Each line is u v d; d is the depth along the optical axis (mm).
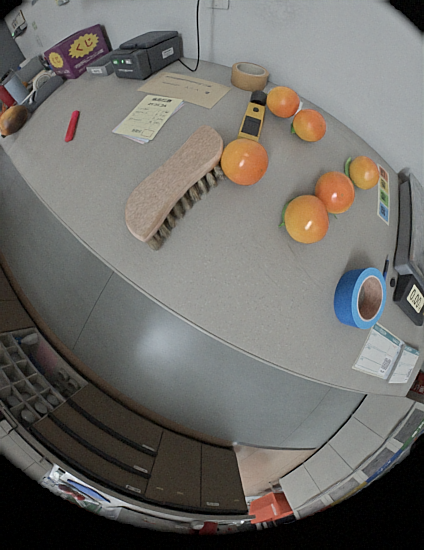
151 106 353
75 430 358
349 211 304
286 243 288
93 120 352
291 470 561
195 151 251
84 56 364
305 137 308
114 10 224
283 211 293
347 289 237
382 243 290
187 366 917
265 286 273
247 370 911
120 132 335
